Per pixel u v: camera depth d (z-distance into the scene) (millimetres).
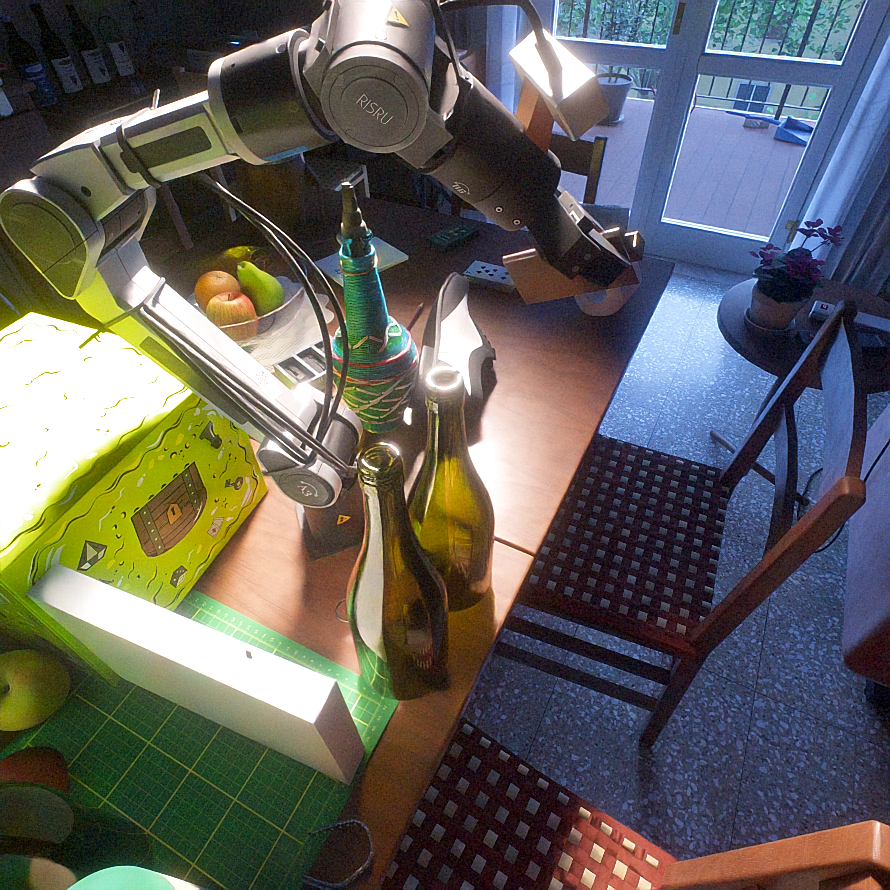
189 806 476
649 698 1092
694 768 1166
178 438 533
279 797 479
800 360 872
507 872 690
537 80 332
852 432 642
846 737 1196
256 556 644
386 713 522
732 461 1043
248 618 590
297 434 449
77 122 1961
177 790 484
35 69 1907
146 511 519
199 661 387
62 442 490
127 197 388
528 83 345
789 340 1223
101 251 436
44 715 503
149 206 446
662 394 1930
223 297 882
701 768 1165
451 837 716
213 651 392
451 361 760
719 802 1124
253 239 1155
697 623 897
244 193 1076
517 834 717
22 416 514
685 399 1910
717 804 1122
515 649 1166
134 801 480
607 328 915
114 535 491
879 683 1158
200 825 467
